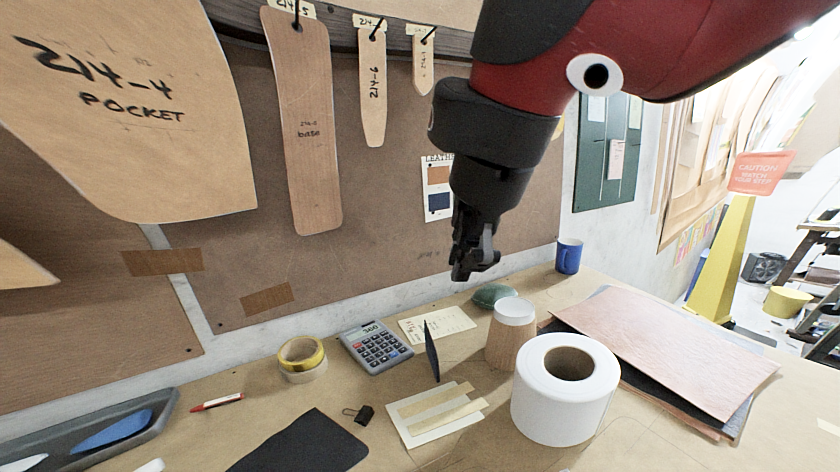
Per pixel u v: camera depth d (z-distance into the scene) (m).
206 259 0.471
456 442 0.436
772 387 0.491
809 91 2.963
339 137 0.548
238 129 0.399
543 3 0.155
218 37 0.393
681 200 1.703
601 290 0.842
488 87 0.212
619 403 0.489
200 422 0.426
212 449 0.387
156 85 0.343
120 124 0.340
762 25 0.172
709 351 0.576
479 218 0.302
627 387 0.519
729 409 0.438
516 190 0.284
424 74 0.539
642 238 1.522
